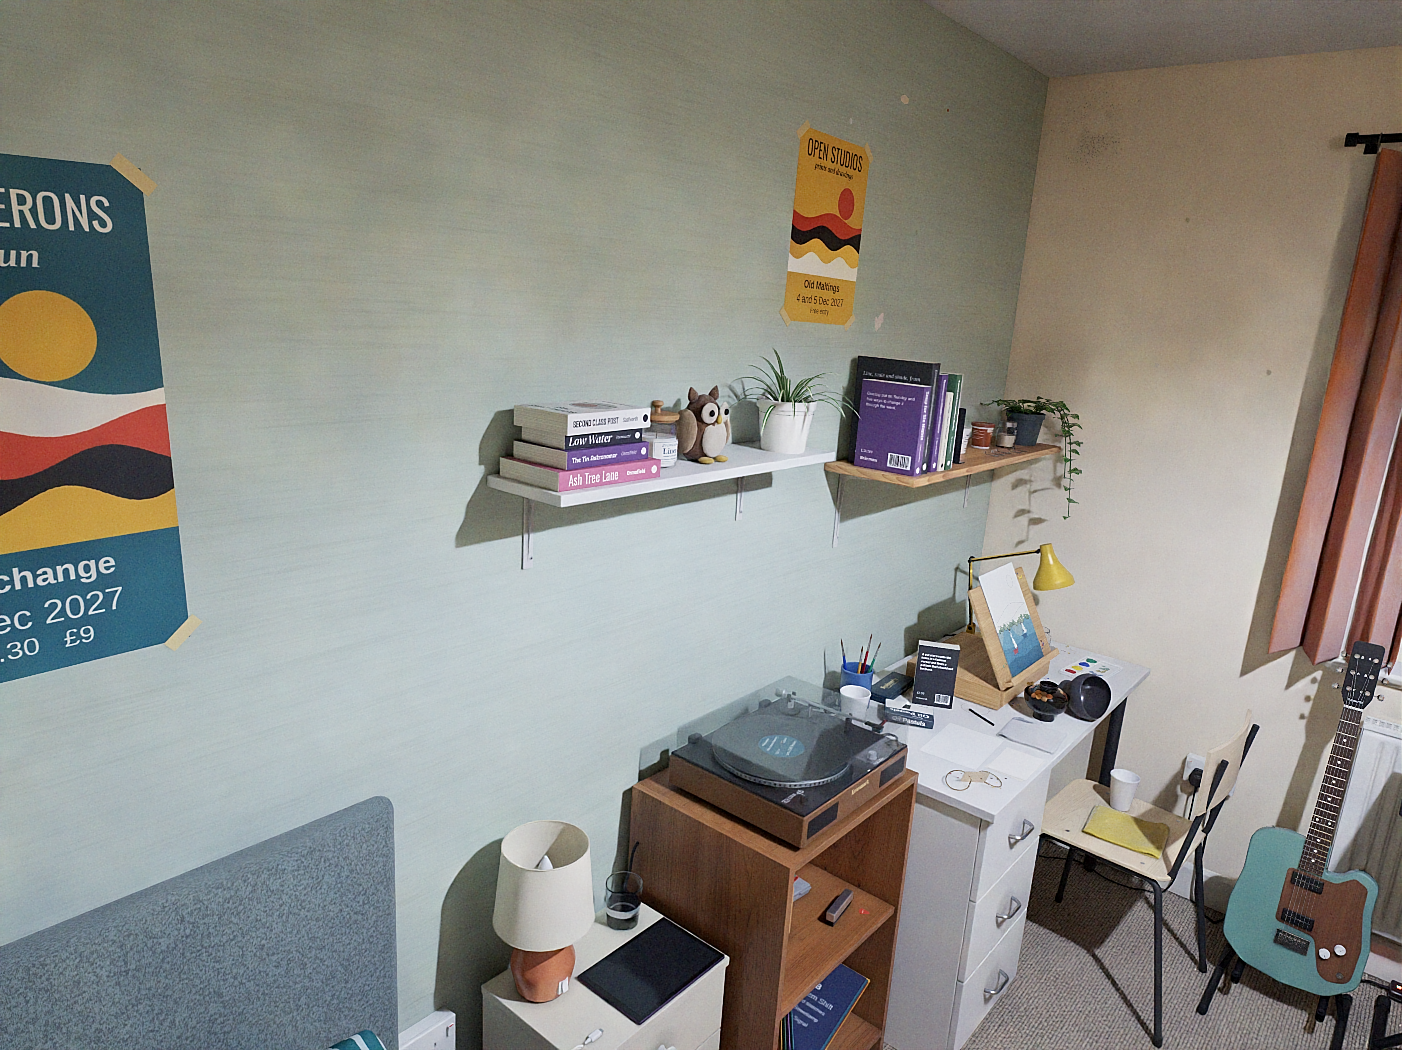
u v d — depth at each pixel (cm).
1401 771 253.8
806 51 199.0
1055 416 309.7
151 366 113.8
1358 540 254.0
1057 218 300.0
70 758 115.9
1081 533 309.9
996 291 297.7
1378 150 238.7
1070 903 297.2
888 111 228.2
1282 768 281.5
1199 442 283.0
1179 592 292.9
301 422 129.9
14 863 113.5
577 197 159.3
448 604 155.9
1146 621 300.6
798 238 210.3
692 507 200.8
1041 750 237.6
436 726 159.3
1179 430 286.1
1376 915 262.5
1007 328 310.3
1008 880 229.7
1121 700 276.9
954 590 321.2
